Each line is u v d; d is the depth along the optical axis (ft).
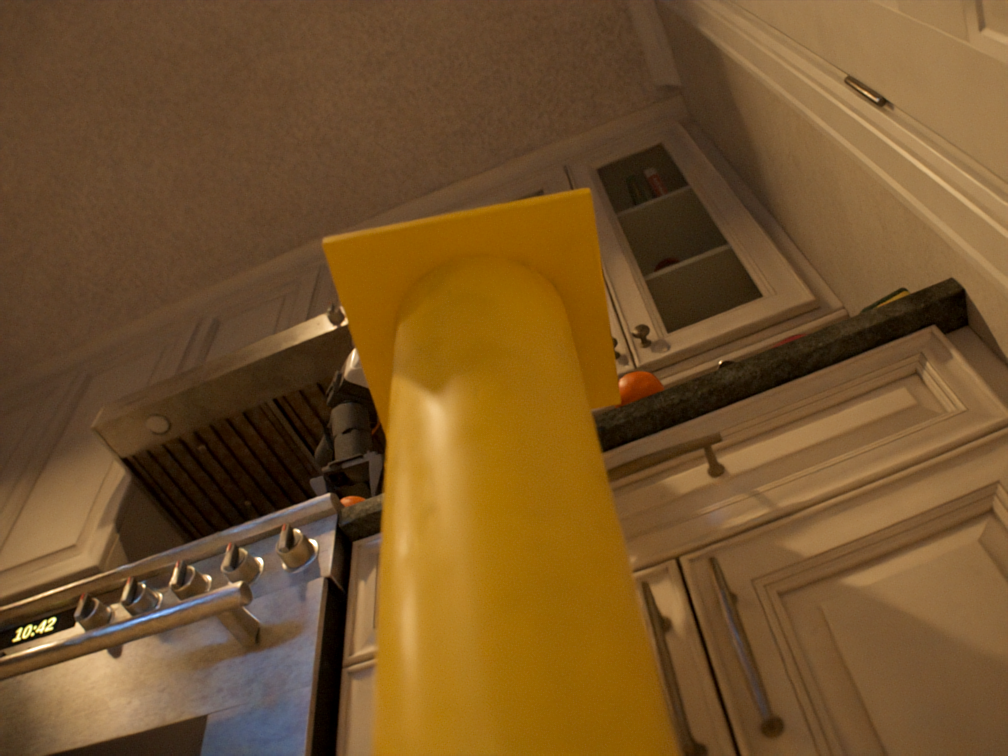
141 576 3.186
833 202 4.177
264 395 5.654
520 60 7.362
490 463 1.678
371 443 4.046
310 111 7.335
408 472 1.763
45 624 3.163
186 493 6.103
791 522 2.488
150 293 8.010
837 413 2.778
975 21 2.093
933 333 2.910
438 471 1.696
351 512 3.099
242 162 7.481
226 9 6.772
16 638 3.150
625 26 7.324
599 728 1.195
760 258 5.341
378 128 7.504
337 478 3.940
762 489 2.638
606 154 7.530
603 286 2.563
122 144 7.220
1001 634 1.949
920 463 2.495
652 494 2.787
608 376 2.737
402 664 1.354
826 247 4.681
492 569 1.439
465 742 1.163
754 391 2.993
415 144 7.629
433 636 1.353
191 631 2.824
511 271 2.403
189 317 7.979
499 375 1.939
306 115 7.348
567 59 7.412
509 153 7.796
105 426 5.605
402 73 7.279
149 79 6.967
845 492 2.510
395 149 7.627
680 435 2.981
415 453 1.794
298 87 7.209
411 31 7.101
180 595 2.954
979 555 2.153
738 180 6.410
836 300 4.836
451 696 1.240
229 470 5.993
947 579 2.135
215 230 7.777
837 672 2.064
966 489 2.337
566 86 7.539
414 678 1.307
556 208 2.411
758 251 5.420
